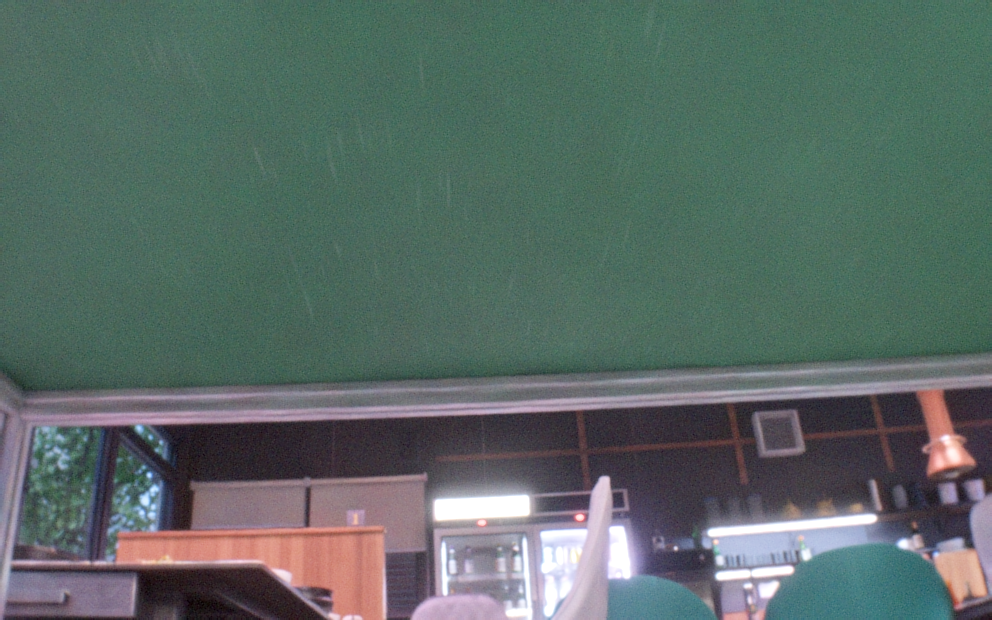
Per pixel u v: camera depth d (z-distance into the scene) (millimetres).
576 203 788
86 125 652
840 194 793
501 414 6588
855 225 843
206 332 981
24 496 3938
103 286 875
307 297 919
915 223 845
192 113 650
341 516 6189
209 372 1081
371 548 2937
